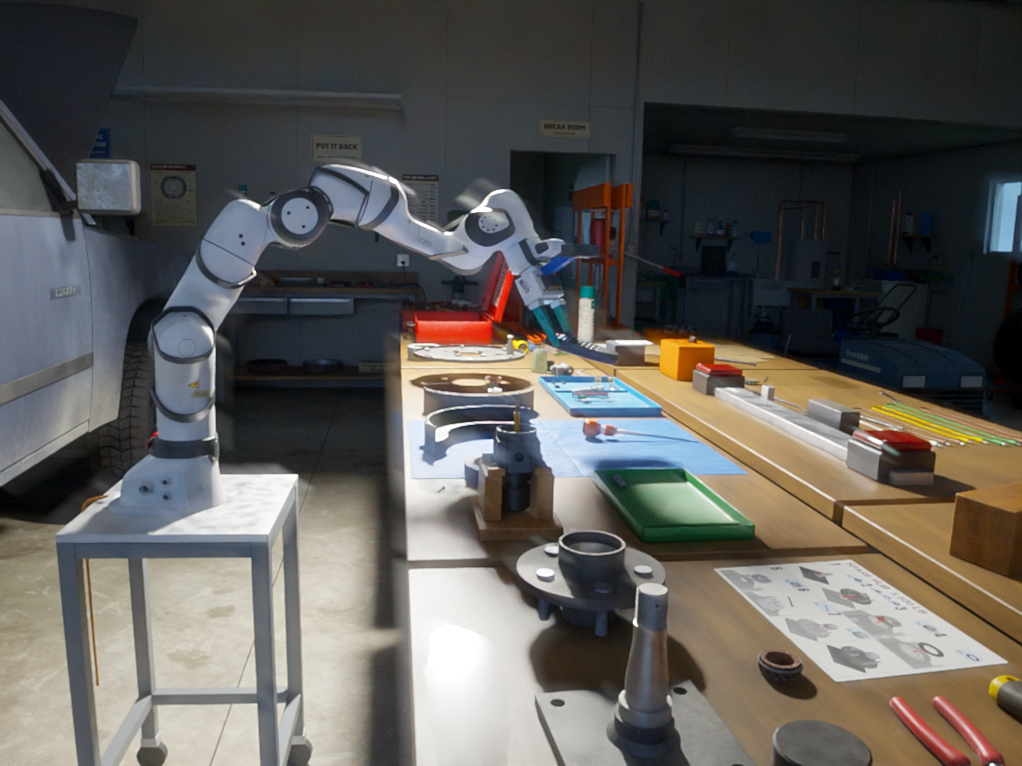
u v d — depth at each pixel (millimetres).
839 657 812
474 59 6656
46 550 3213
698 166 10977
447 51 6618
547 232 10564
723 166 11020
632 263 7110
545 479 1146
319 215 1543
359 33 6508
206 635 2571
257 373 6388
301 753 1928
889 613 913
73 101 3326
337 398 6488
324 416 5821
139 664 1845
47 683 2250
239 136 6524
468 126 6740
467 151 6773
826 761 604
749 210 11169
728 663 800
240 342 6798
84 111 3302
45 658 2385
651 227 11035
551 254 1763
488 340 3214
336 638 2582
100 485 3428
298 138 6585
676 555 1092
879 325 5022
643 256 11088
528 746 660
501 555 1070
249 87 6471
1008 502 1043
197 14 6328
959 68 7191
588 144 6889
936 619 898
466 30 6609
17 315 2294
